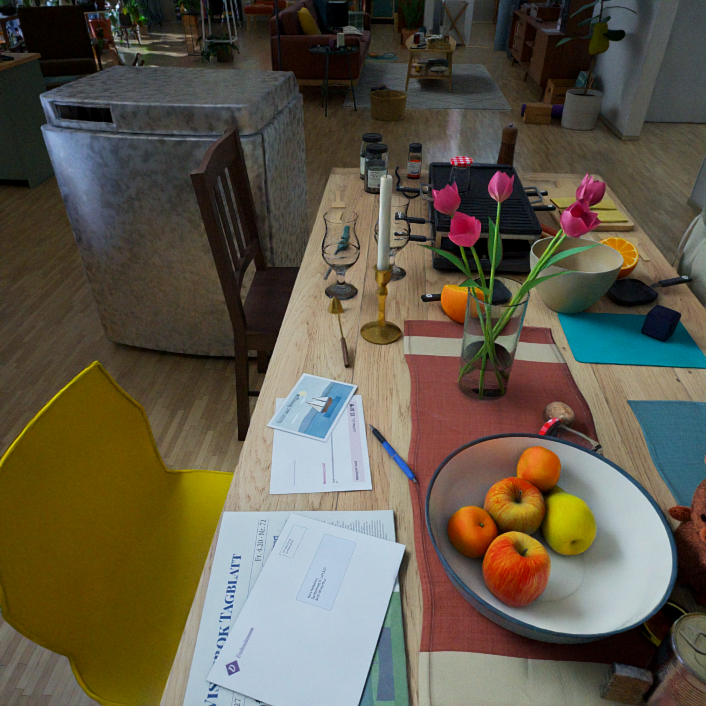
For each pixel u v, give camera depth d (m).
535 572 0.636
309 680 0.606
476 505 0.777
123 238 1.999
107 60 7.676
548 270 1.127
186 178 1.827
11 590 0.770
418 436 0.909
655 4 4.250
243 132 1.767
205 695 0.596
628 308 1.224
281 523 0.771
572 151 4.499
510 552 0.649
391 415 0.951
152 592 1.005
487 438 0.790
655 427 0.927
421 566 0.722
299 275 1.339
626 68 4.738
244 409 1.842
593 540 0.706
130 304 2.174
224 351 2.236
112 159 1.826
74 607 0.900
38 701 1.275
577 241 1.238
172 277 2.057
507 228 1.269
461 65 7.385
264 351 2.162
